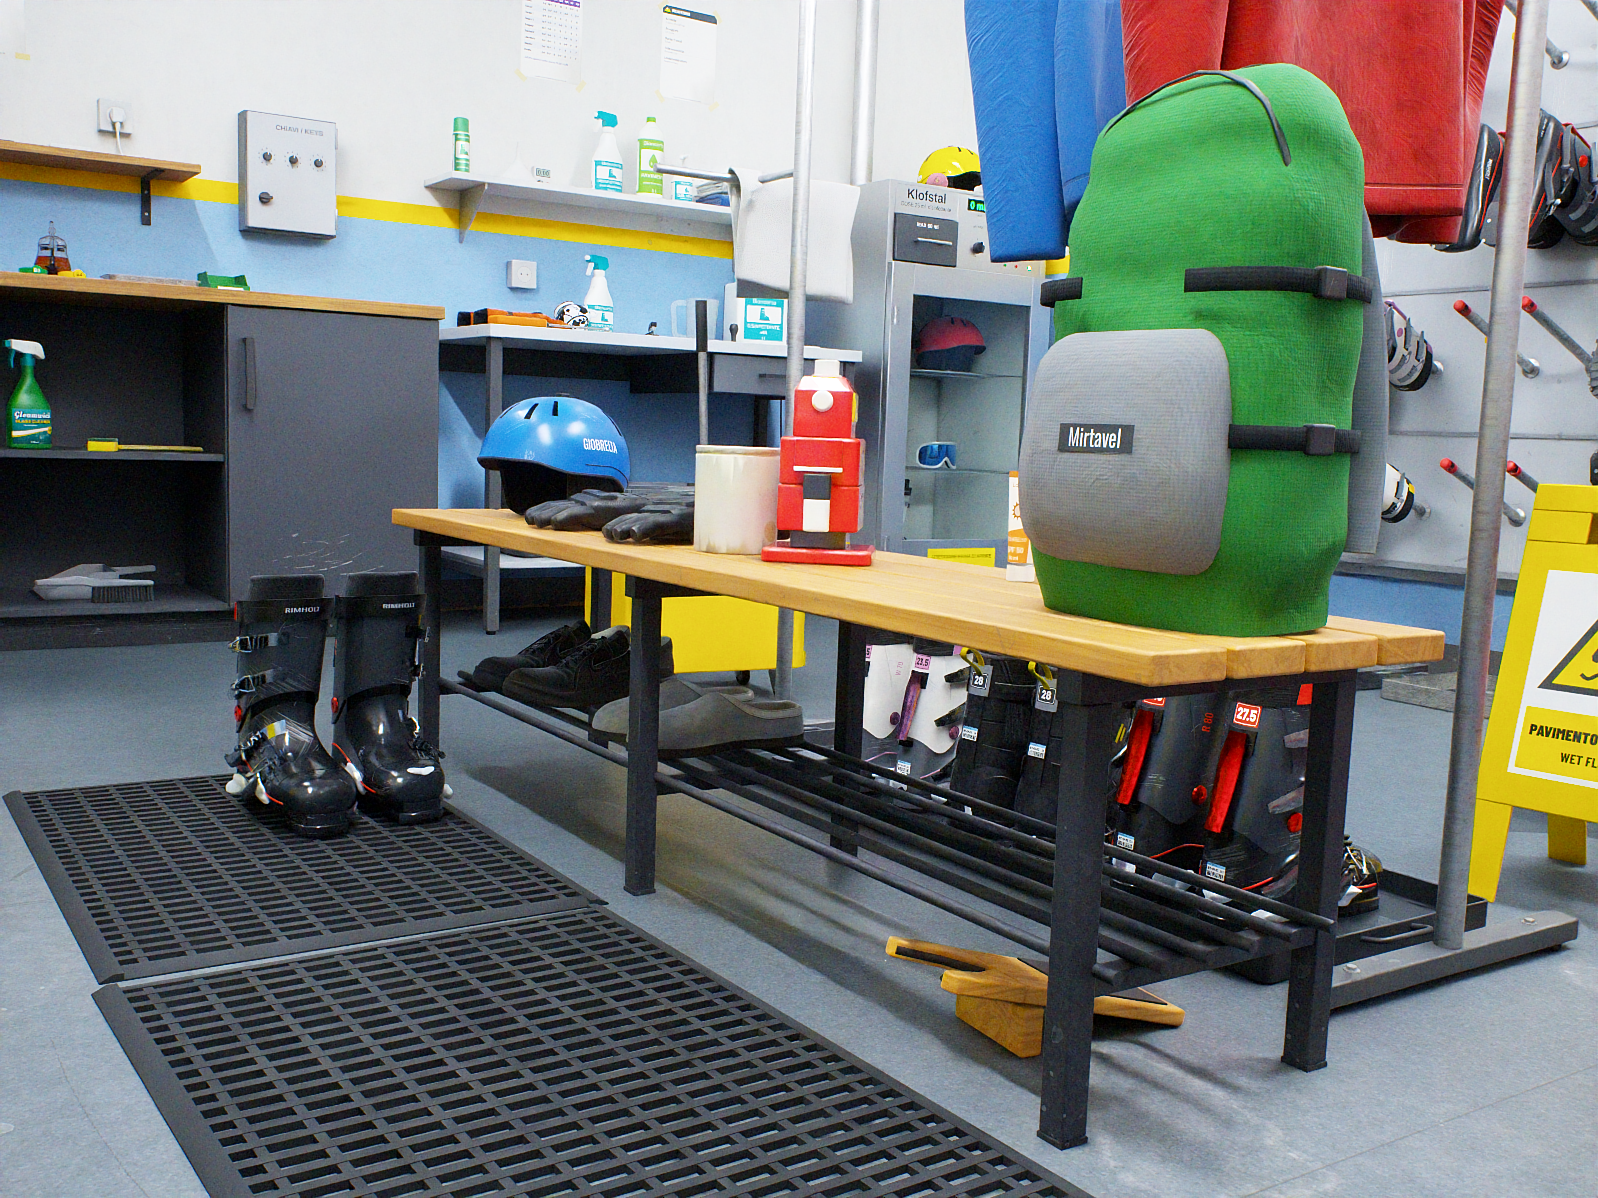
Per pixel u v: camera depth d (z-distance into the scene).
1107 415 1.302
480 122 4.699
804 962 1.739
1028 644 1.283
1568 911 2.045
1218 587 1.282
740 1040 1.510
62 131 4.064
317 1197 1.177
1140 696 1.288
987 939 1.843
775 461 1.950
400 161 4.576
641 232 5.049
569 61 4.836
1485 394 1.685
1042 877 2.019
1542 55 1.632
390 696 2.327
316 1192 1.176
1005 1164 1.268
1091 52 1.948
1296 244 1.250
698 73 5.095
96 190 4.126
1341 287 1.254
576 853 2.147
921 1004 1.624
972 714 2.242
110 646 3.847
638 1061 1.432
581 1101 1.342
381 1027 1.488
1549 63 3.749
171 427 4.290
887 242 4.892
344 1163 1.216
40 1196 1.163
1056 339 1.435
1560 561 2.094
